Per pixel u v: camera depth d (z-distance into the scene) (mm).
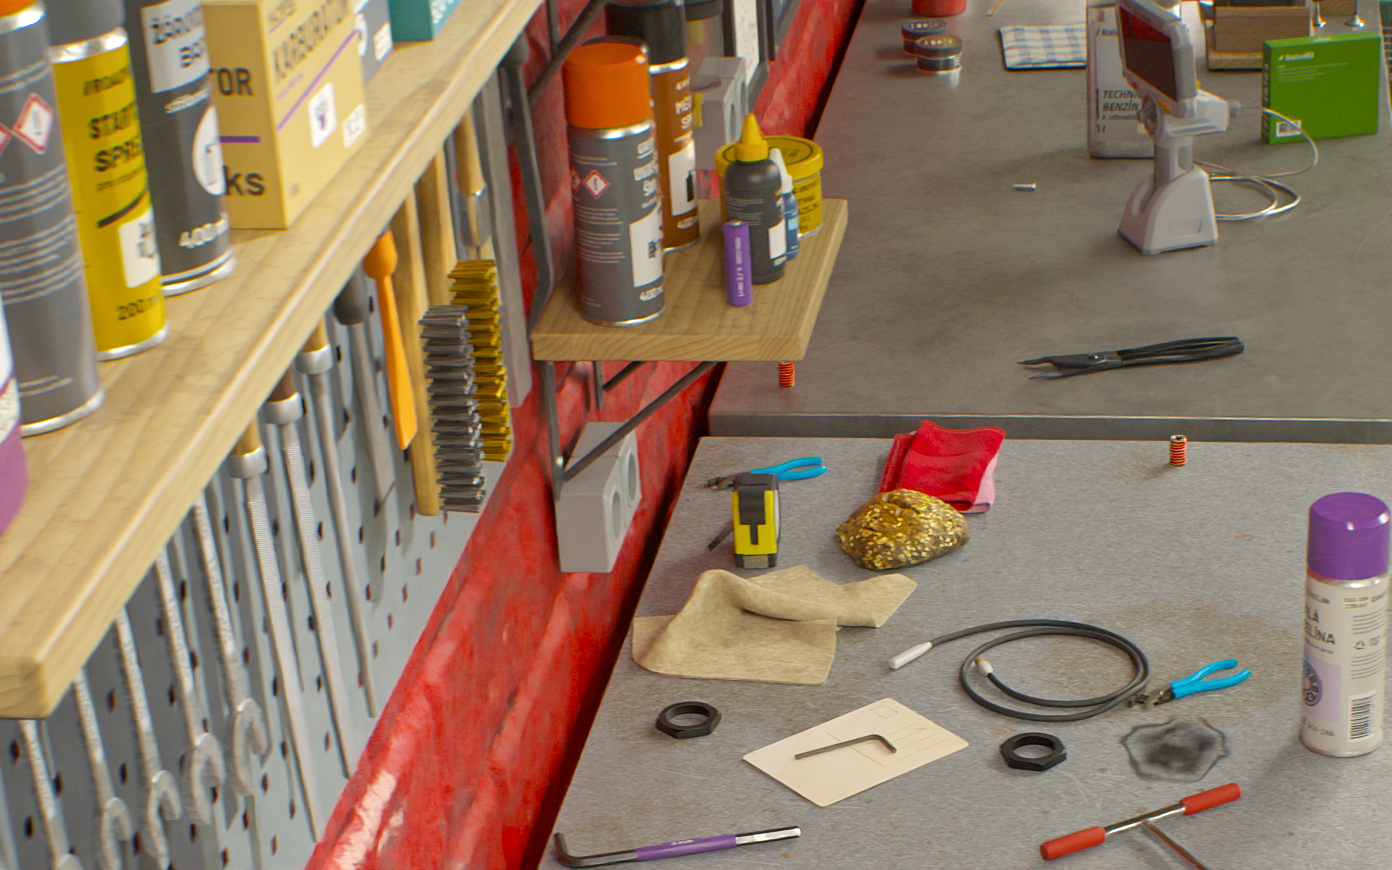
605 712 2592
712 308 2401
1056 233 3513
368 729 1898
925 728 2540
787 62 3811
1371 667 2439
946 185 3668
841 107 3940
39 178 1109
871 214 3594
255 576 1670
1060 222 3543
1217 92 3928
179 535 1546
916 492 2849
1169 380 3137
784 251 2439
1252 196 3592
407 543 1978
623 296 2365
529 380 2125
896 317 3315
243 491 1537
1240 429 3058
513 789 2404
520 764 2422
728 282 2395
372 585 1900
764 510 2778
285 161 1317
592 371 2660
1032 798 2440
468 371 1883
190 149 1243
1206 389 3113
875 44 4168
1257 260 3414
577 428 2611
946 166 3727
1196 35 4143
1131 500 2898
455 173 2195
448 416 1875
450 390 1866
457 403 1870
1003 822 2410
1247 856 2353
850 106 3942
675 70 2445
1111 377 3150
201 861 1591
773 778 2487
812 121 3992
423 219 1896
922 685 2607
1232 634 2662
